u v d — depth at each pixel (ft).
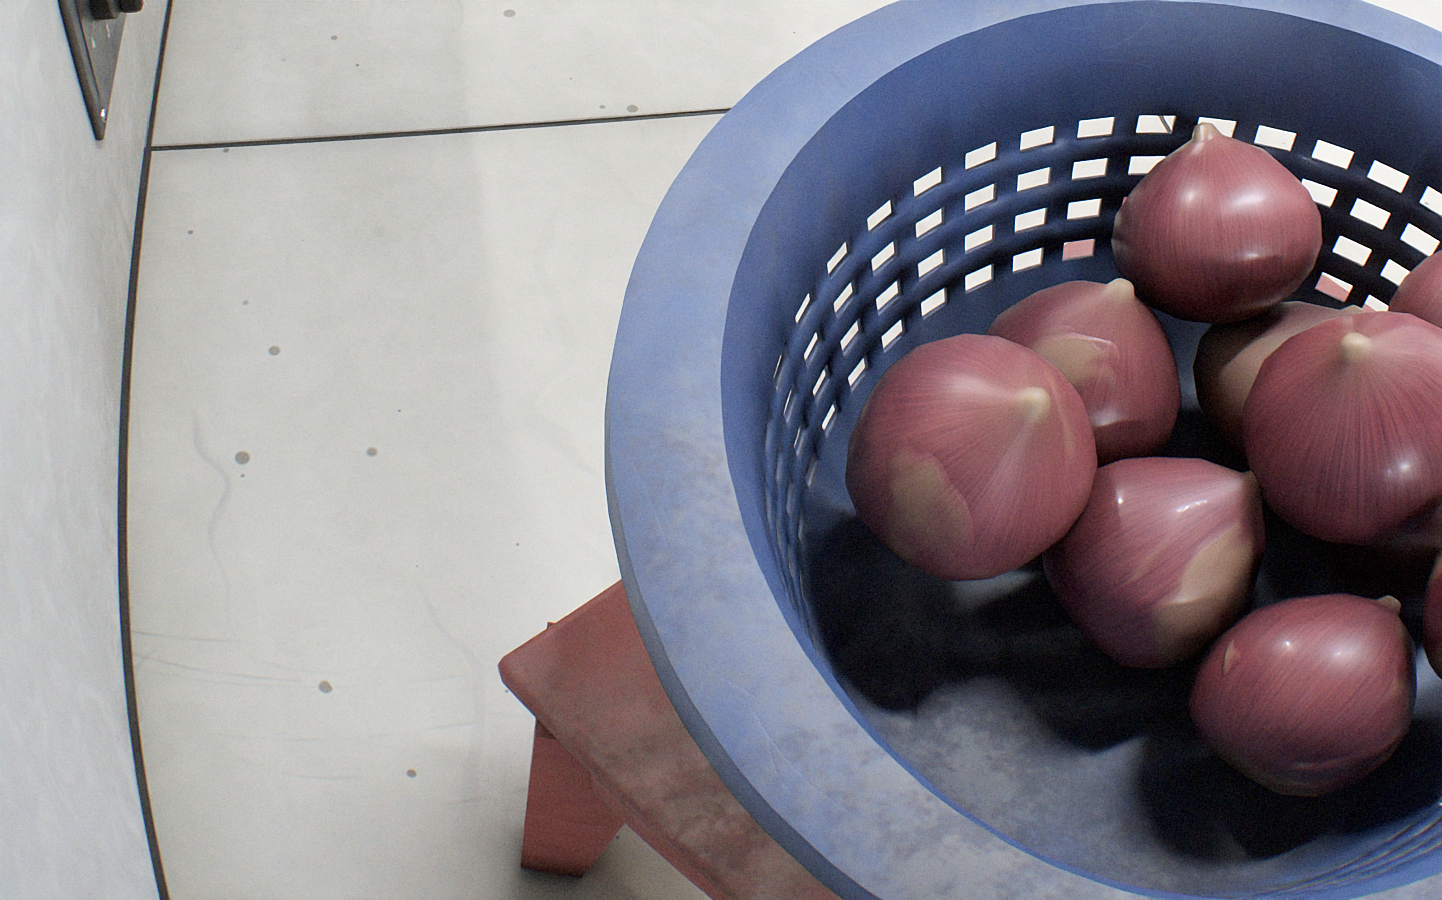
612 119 2.601
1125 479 1.046
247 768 1.479
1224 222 1.157
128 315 2.074
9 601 0.996
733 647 0.731
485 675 1.687
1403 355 0.979
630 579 0.791
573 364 2.142
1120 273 1.264
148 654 1.585
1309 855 0.888
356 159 2.430
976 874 0.619
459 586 1.796
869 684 1.049
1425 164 1.272
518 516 1.907
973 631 1.121
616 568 1.860
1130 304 1.167
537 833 1.282
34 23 1.448
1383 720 0.854
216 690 1.570
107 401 1.573
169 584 1.693
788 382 1.072
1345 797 0.958
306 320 2.131
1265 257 1.152
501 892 1.408
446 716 1.623
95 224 1.655
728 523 0.805
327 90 2.559
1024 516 0.969
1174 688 1.077
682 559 0.777
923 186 2.546
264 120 2.473
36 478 1.200
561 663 1.061
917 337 1.282
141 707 1.507
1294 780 0.872
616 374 0.896
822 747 0.685
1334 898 0.596
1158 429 1.148
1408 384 0.961
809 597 1.049
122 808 1.085
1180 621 0.973
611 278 2.293
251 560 1.761
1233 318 1.186
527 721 1.639
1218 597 0.982
